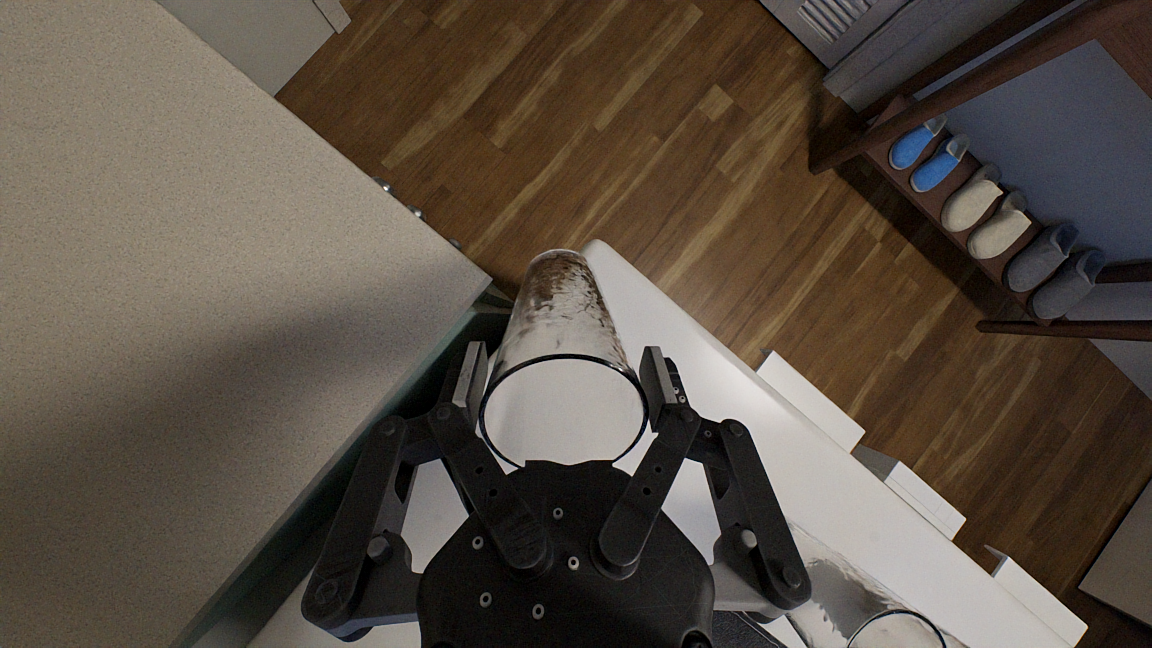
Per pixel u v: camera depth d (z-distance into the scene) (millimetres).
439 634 87
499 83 1195
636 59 1241
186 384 309
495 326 747
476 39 1187
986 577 412
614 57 1234
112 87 303
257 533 316
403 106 1165
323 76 1140
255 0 926
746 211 1284
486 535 104
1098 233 1129
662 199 1253
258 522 316
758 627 377
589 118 1226
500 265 1198
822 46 1252
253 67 1026
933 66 1015
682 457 122
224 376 312
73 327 301
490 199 1194
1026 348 1401
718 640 373
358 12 1150
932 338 1360
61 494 300
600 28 1228
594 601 94
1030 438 1405
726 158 1276
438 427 129
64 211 300
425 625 89
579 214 1224
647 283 371
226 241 312
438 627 88
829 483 389
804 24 1235
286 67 1098
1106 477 1441
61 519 300
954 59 970
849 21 1147
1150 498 1419
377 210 325
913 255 1351
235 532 314
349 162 323
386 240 325
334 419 322
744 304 1284
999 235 1096
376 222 324
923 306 1356
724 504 130
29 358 298
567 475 120
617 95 1235
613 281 365
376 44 1156
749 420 380
